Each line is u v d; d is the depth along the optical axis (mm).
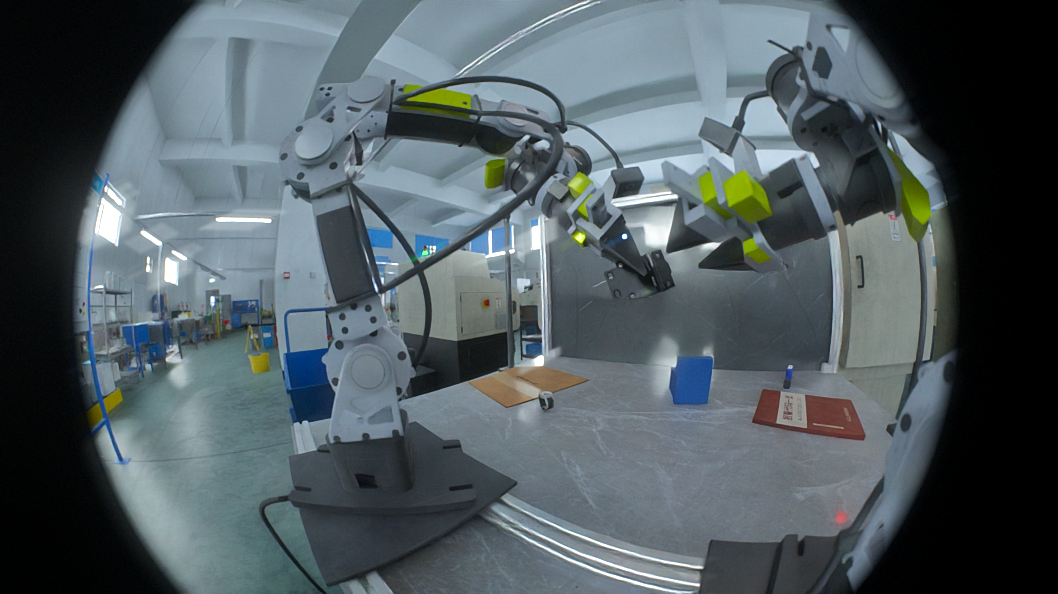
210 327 4494
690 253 671
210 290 6462
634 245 250
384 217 202
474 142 306
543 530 171
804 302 422
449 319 2186
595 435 391
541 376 740
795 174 76
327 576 77
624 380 657
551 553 157
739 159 131
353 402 189
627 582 108
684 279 691
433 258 166
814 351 392
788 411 270
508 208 145
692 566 92
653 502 209
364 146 240
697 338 669
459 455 280
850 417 139
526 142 312
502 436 409
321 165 170
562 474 295
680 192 135
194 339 2965
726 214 135
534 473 301
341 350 190
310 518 131
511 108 258
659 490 227
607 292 867
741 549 80
